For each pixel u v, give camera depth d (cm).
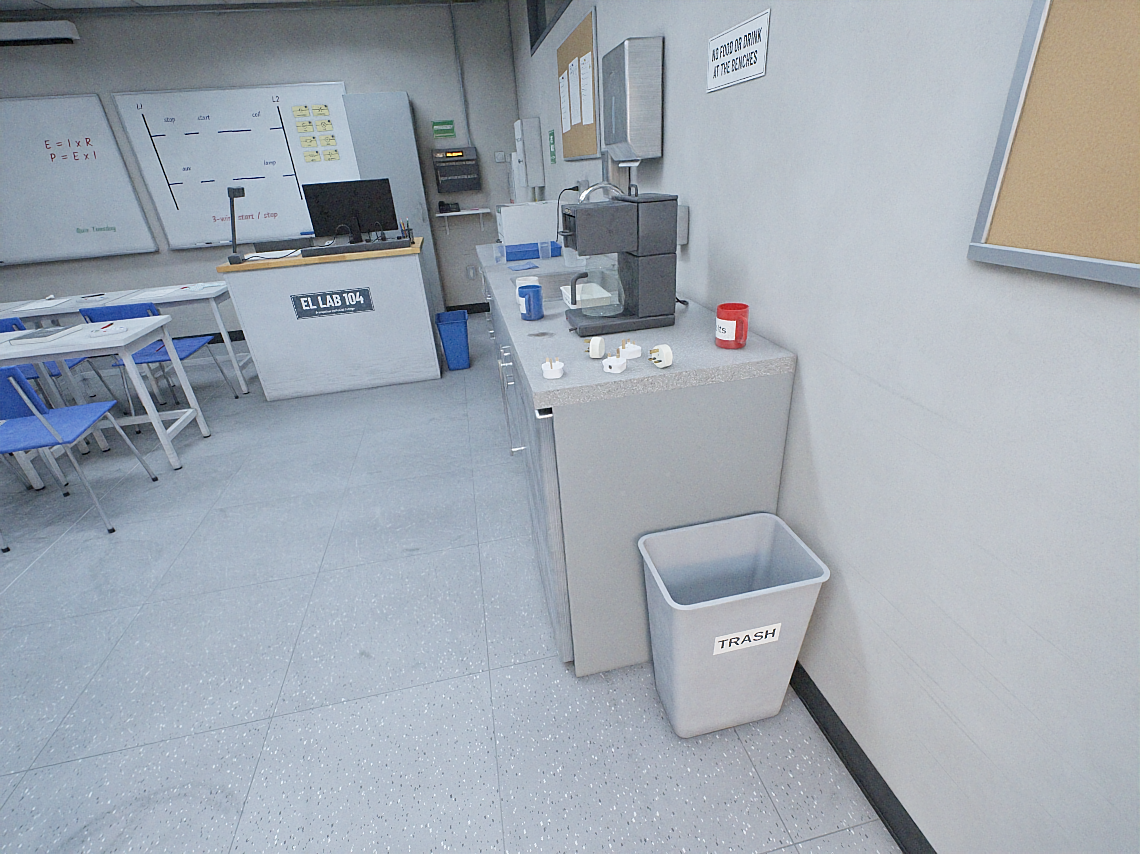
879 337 96.9
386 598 188.6
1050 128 63.5
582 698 148.2
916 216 85.2
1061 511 70.1
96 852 121.3
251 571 206.8
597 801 124.0
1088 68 58.9
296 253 349.1
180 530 235.2
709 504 136.2
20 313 332.8
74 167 438.5
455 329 384.9
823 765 127.8
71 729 150.1
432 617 179.0
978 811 90.8
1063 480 69.2
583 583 139.1
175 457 284.8
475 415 324.5
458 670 159.3
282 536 226.1
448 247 524.9
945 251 81.1
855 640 117.1
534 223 297.3
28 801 132.7
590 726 140.6
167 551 222.0
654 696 147.2
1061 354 67.2
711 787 125.0
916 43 80.6
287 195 477.5
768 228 126.1
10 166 429.9
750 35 121.0
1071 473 68.1
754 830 116.5
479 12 449.8
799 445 127.0
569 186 327.9
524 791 127.1
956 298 80.5
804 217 112.5
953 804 96.2
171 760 139.9
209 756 140.2
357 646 170.0
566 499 126.5
